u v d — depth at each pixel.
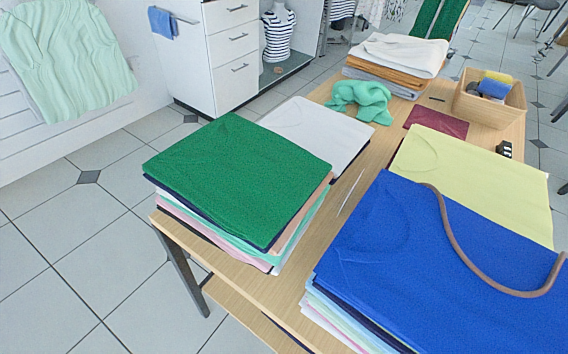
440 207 0.412
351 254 0.349
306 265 0.509
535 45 3.933
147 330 1.058
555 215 1.648
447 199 0.436
